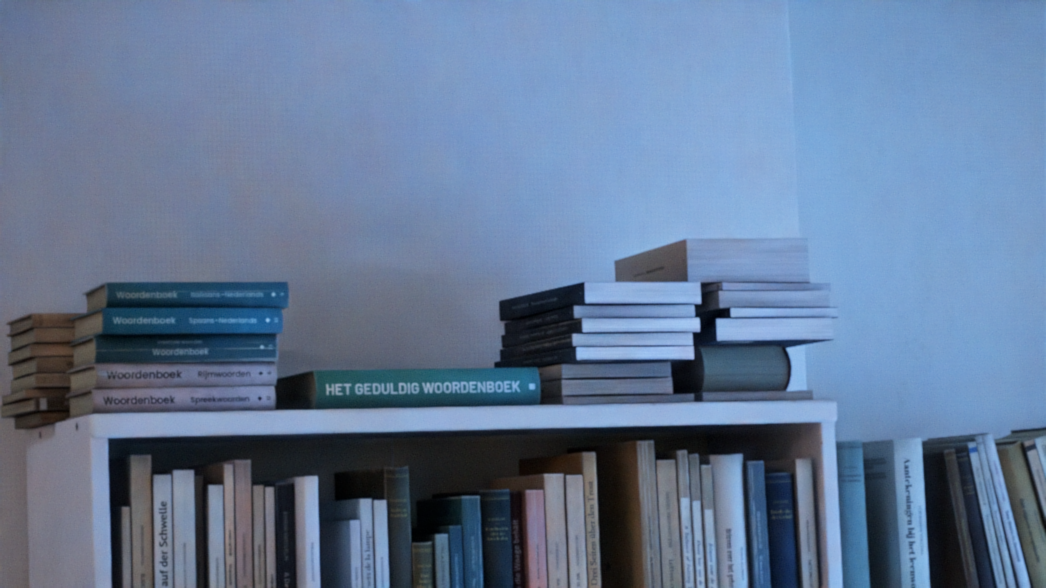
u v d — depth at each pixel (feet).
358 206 9.923
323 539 9.025
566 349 9.069
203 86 9.739
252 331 8.666
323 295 9.838
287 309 9.780
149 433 8.483
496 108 10.173
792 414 9.361
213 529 8.590
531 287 10.157
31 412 8.985
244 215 9.752
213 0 9.785
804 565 9.393
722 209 10.498
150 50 9.676
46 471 8.997
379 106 9.992
